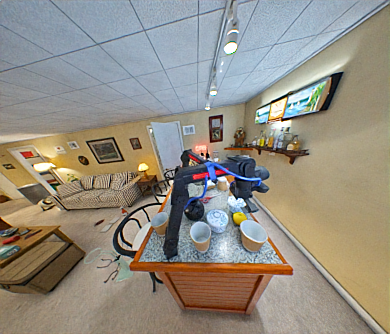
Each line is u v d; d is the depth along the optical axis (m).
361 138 0.659
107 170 3.056
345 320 0.728
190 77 0.965
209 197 0.782
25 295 1.105
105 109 1.453
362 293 0.720
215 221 0.475
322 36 0.701
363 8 0.551
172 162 2.338
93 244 1.594
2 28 0.427
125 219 0.767
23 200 3.749
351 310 0.763
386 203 0.591
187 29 0.533
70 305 0.986
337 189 0.800
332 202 0.838
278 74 1.141
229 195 0.723
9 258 1.126
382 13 0.548
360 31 0.623
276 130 1.354
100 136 2.586
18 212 2.920
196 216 0.532
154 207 2.291
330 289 0.869
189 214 0.537
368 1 0.520
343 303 0.796
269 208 1.654
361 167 0.670
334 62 0.748
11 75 0.665
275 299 0.857
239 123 2.248
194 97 1.469
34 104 1.056
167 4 0.424
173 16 0.468
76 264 1.342
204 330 0.765
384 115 0.571
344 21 0.612
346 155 0.733
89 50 0.572
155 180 3.067
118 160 2.846
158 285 1.038
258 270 0.356
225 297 0.682
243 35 0.611
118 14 0.434
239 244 0.440
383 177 0.593
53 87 0.836
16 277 0.954
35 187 3.169
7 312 0.998
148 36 0.540
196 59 0.750
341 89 0.726
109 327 0.834
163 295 0.967
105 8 0.410
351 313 0.751
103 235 1.735
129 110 1.632
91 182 2.753
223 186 0.850
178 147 2.472
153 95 1.228
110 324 0.848
